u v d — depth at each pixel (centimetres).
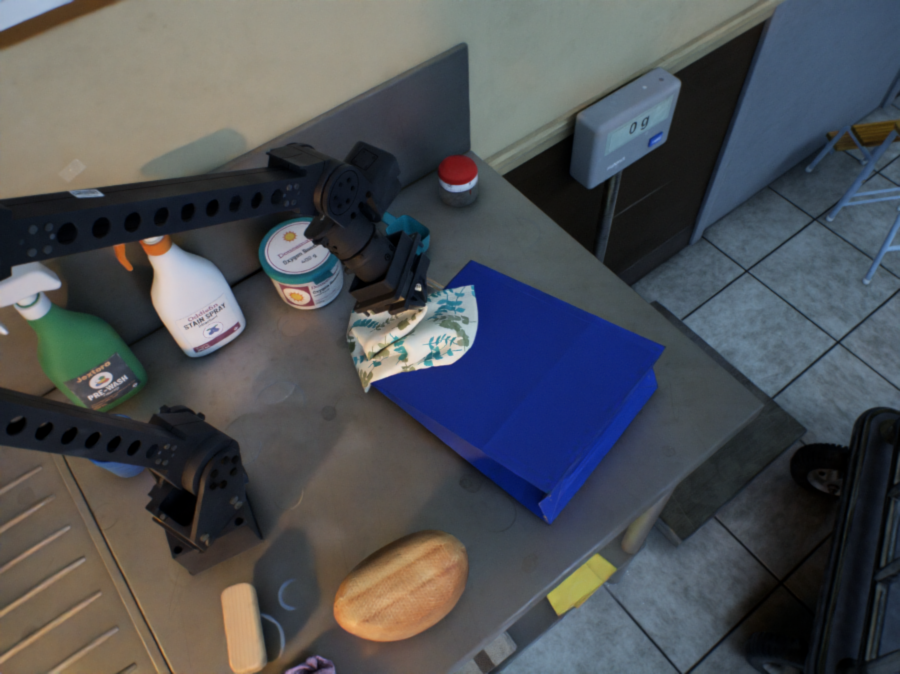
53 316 81.9
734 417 92.3
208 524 76.7
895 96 249.0
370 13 91.5
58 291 88.7
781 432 177.0
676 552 170.0
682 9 134.5
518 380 88.8
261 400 96.5
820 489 172.2
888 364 195.1
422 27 98.4
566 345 90.6
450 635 79.4
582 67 127.3
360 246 81.3
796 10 163.8
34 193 79.5
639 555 170.0
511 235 110.4
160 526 87.5
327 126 98.1
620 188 167.9
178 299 90.0
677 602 163.8
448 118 112.4
